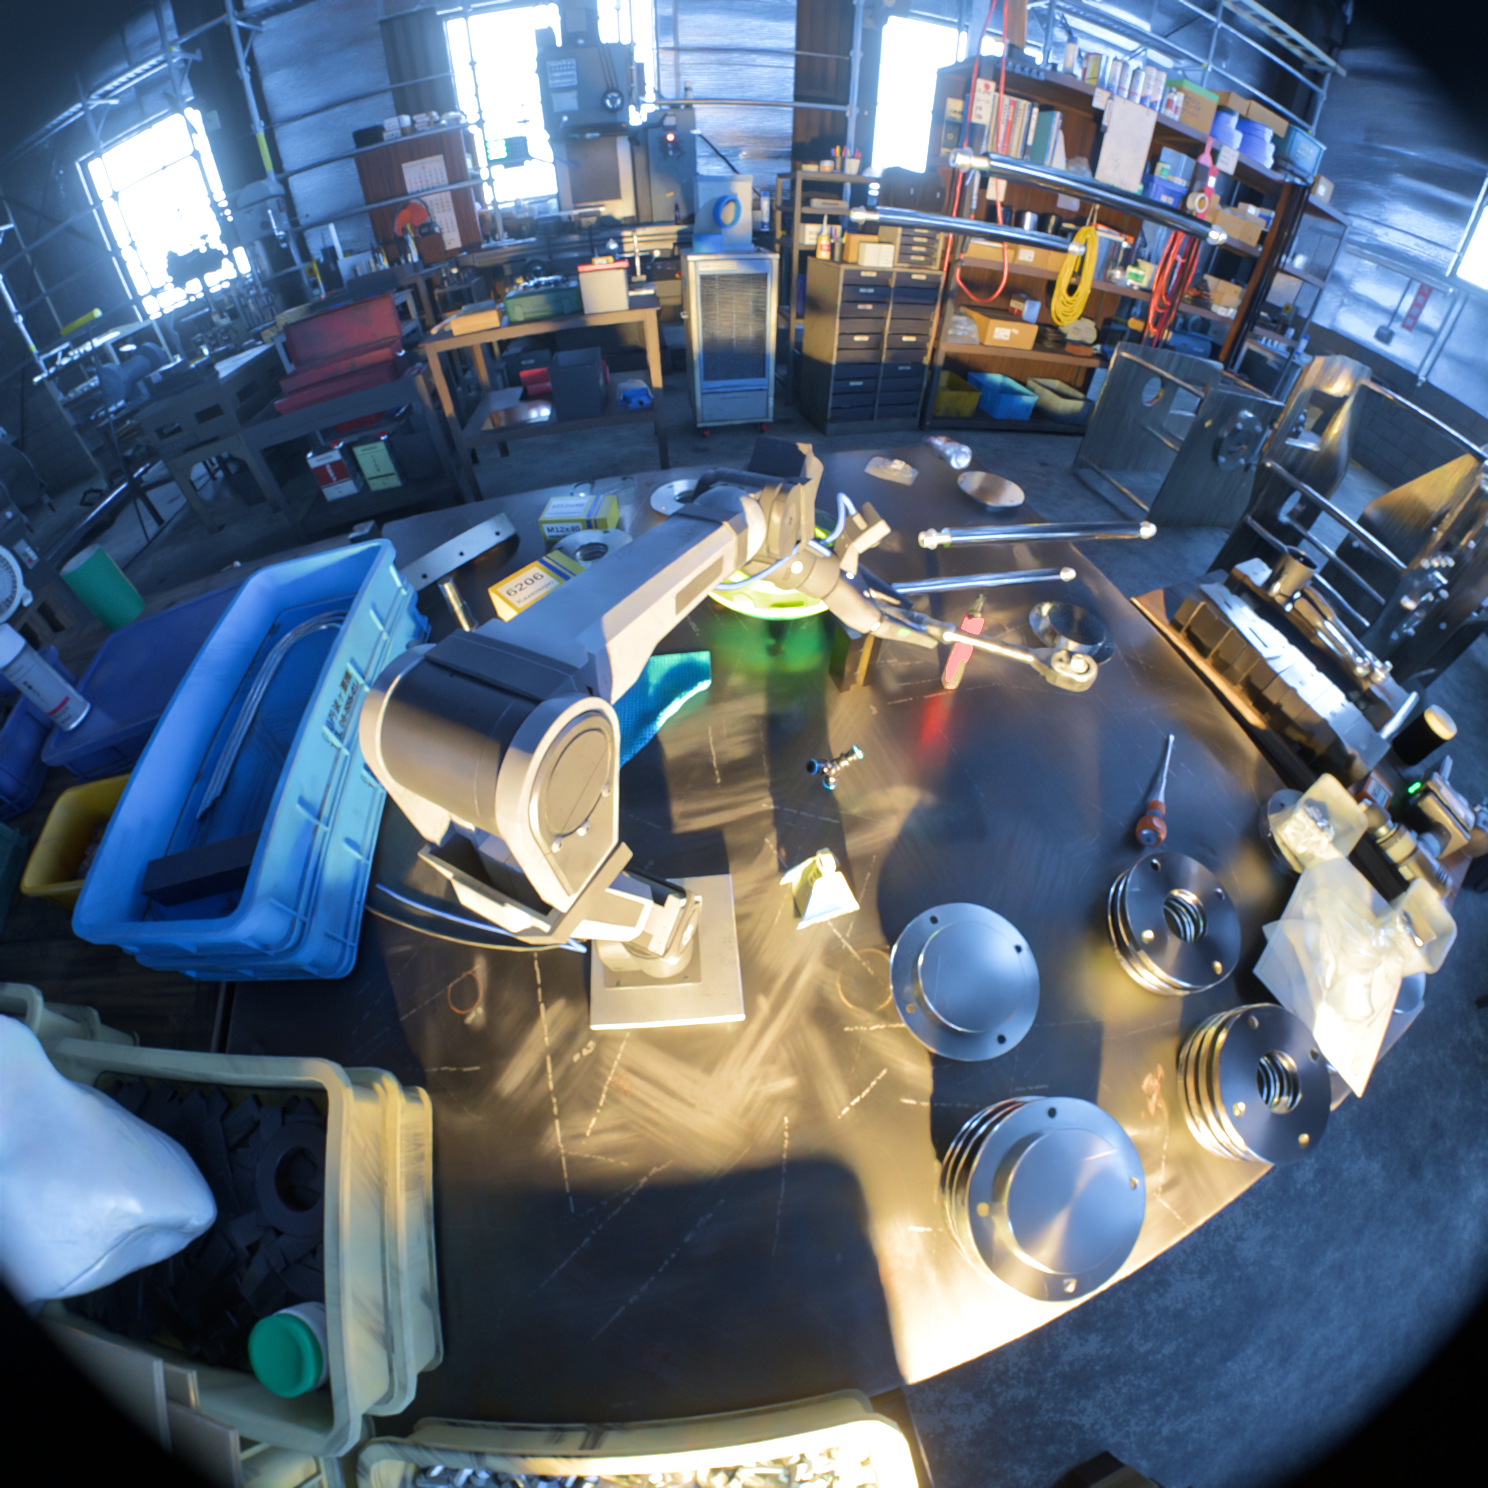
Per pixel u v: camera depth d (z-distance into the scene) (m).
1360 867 0.612
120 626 0.904
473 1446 0.198
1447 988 0.878
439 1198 0.372
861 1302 0.332
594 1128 0.428
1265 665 0.725
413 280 2.591
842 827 0.637
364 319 1.964
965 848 0.618
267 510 2.529
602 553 0.979
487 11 2.357
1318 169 3.004
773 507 0.357
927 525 1.076
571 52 2.008
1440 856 0.545
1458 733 1.504
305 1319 0.202
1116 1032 0.471
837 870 0.602
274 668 0.658
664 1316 0.325
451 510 1.132
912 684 0.786
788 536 0.389
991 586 0.868
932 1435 0.515
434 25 2.332
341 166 2.928
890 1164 0.409
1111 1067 0.449
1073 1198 0.300
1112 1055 0.456
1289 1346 0.473
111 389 1.875
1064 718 0.747
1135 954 0.490
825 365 2.563
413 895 0.567
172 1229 0.203
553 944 0.526
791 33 2.885
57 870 0.445
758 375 2.572
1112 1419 0.479
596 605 0.219
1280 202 1.774
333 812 0.522
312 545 1.073
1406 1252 0.503
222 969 0.415
